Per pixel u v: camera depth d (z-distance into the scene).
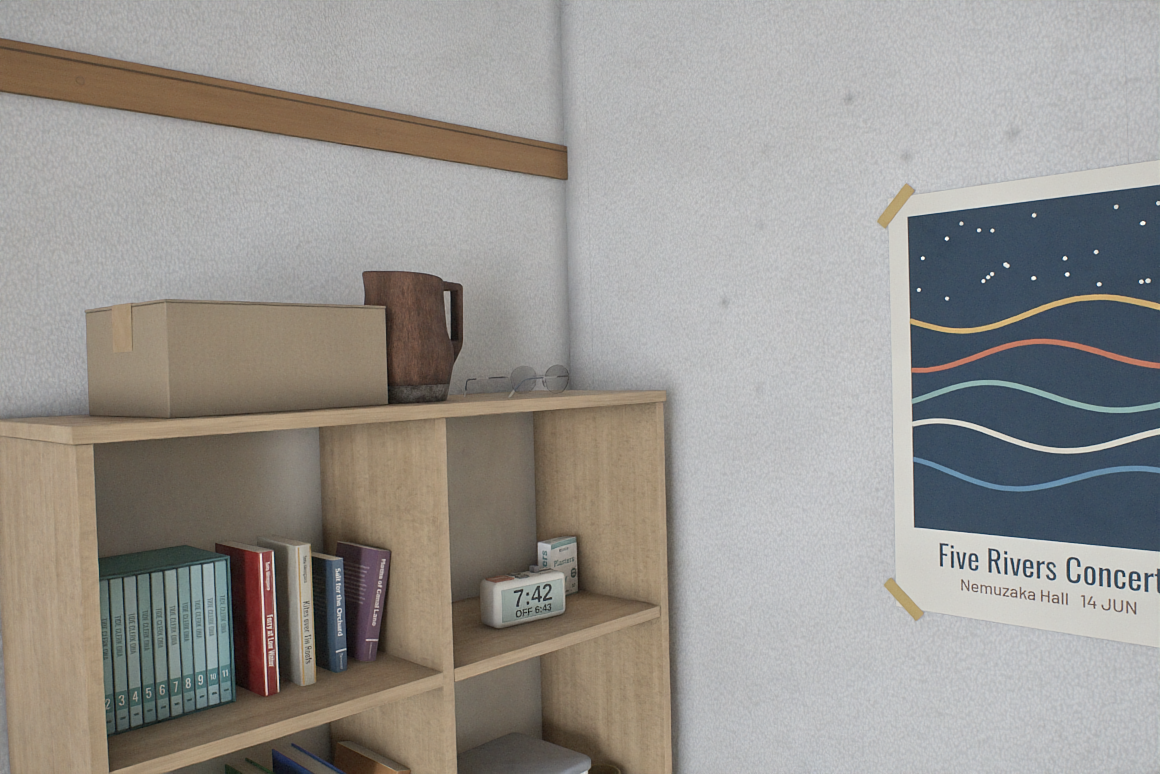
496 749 1.576
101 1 1.238
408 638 1.301
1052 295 1.231
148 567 1.088
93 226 1.232
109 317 1.116
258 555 1.165
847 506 1.450
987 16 1.277
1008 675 1.286
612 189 1.764
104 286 1.242
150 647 1.079
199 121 1.329
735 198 1.575
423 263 1.609
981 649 1.312
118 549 1.236
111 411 1.120
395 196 1.569
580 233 1.825
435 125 1.617
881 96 1.389
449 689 1.256
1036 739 1.262
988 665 1.305
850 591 1.451
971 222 1.302
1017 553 1.272
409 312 1.283
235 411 1.087
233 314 1.087
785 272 1.513
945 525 1.341
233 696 1.149
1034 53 1.236
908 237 1.366
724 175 1.588
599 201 1.788
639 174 1.717
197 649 1.119
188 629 1.111
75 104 1.216
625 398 1.495
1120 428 1.179
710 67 1.601
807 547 1.501
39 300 1.185
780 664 1.542
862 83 1.409
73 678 0.956
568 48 1.831
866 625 1.433
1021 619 1.271
